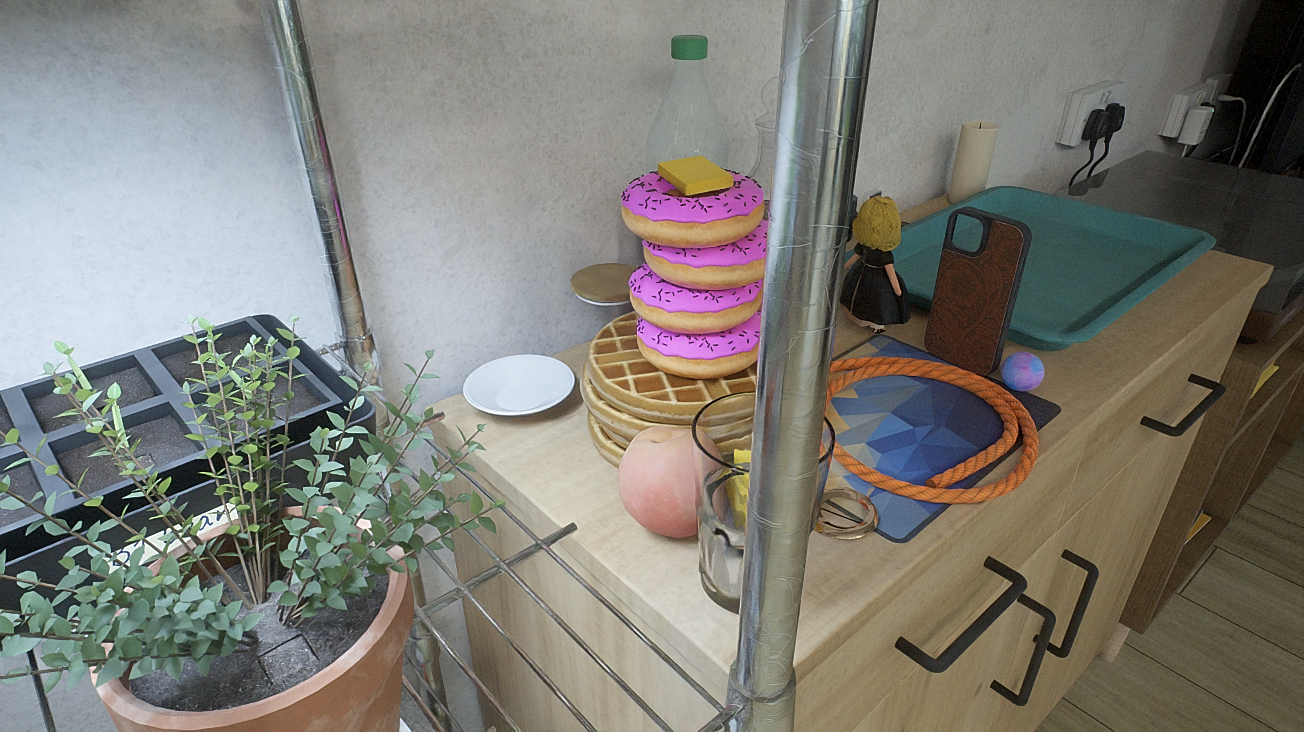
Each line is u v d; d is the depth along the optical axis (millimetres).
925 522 595
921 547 574
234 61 545
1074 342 769
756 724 357
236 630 263
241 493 310
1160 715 1322
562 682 717
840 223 243
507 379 749
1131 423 836
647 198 563
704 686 522
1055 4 1251
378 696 287
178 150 544
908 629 618
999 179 1357
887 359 775
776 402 275
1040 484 703
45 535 383
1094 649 1244
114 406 428
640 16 748
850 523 595
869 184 1106
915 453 666
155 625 214
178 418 448
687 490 538
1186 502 1181
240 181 576
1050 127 1407
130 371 495
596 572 577
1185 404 978
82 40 490
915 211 1148
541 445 680
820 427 286
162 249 561
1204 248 949
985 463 643
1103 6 1359
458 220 704
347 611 300
